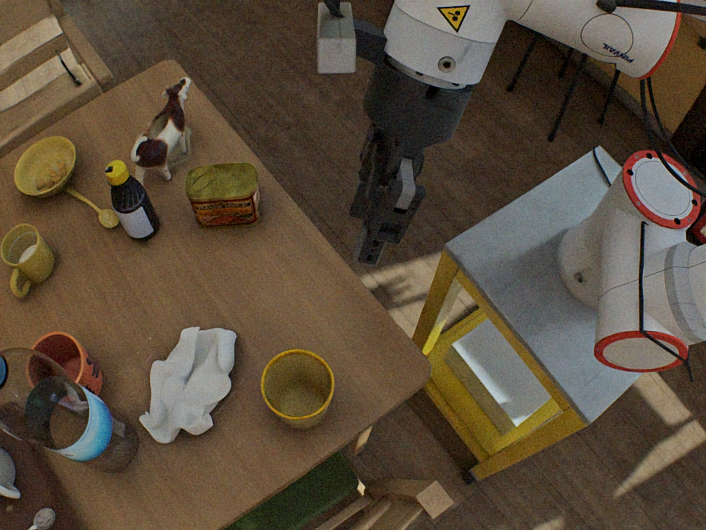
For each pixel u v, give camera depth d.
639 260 0.602
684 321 0.532
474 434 1.202
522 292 0.801
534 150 1.862
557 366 0.750
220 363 0.700
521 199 0.876
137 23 2.106
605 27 0.333
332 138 1.838
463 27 0.353
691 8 0.290
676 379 1.498
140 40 2.053
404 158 0.424
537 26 0.357
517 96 1.979
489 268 0.816
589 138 1.908
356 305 0.789
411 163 0.425
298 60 2.008
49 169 0.861
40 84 1.938
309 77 1.967
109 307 0.767
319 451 0.693
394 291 1.596
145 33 2.074
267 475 0.674
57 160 0.870
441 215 1.720
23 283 0.774
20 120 1.180
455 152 1.836
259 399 0.720
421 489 0.609
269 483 0.669
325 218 1.695
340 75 1.978
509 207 0.868
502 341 1.199
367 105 0.419
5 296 0.762
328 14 0.391
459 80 0.381
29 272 0.739
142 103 0.948
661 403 1.463
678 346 0.561
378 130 0.459
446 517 1.312
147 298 0.777
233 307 0.778
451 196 1.754
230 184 0.776
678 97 1.772
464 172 1.800
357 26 0.381
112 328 0.752
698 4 0.381
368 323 0.777
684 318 0.531
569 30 0.346
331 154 1.807
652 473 1.365
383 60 0.396
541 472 1.370
